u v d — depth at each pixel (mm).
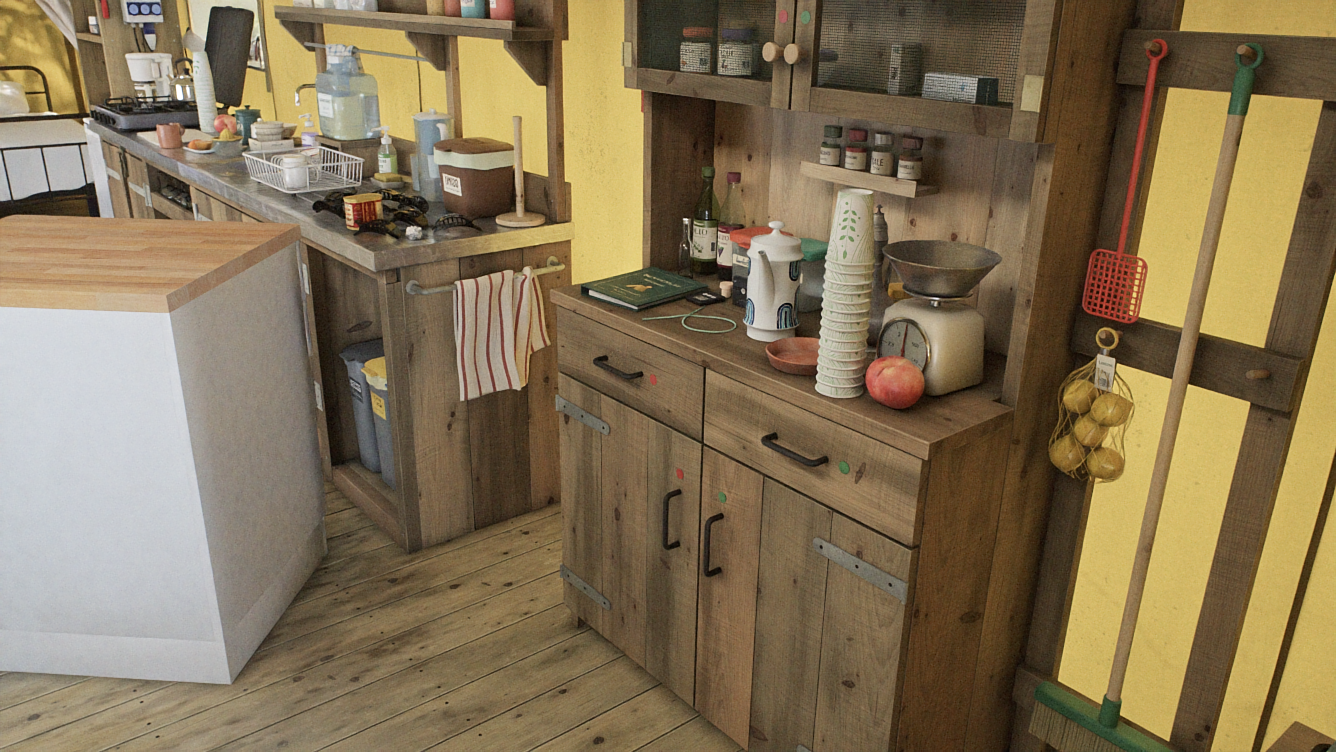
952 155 1879
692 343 1917
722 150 2356
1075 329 1715
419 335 2687
